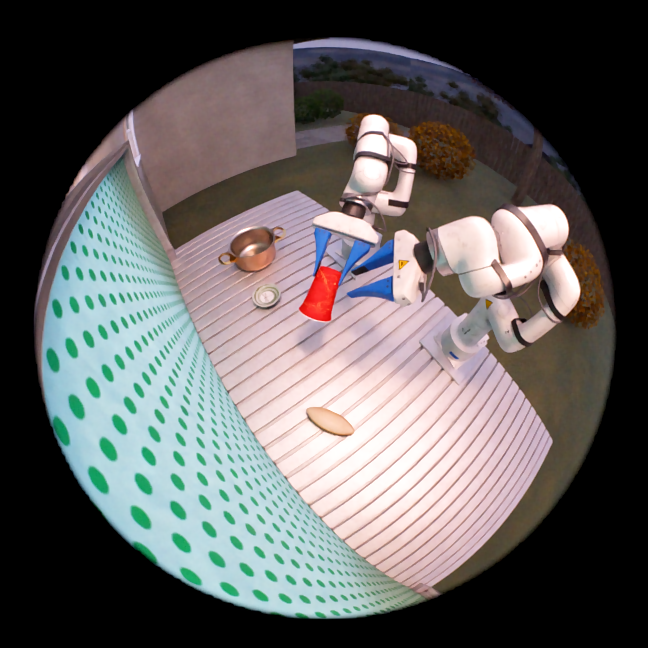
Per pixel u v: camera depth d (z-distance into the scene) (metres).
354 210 0.479
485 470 0.503
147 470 0.115
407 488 0.504
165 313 0.443
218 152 2.415
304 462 0.546
